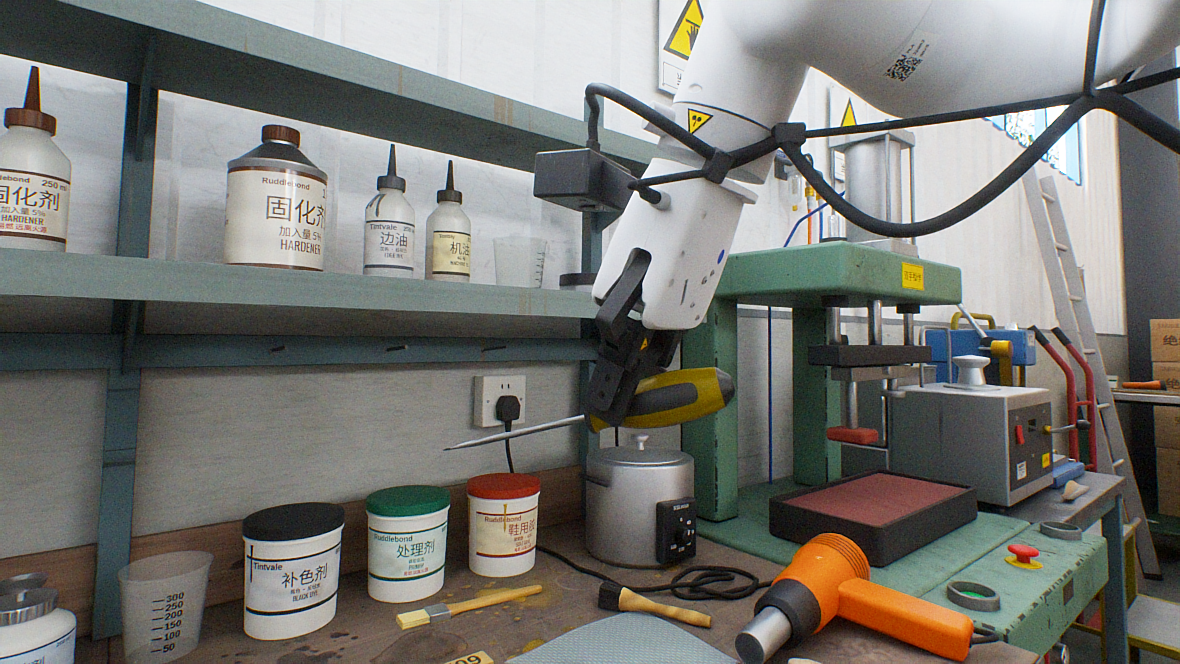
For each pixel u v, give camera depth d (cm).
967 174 265.5
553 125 83.0
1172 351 358.7
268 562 66.2
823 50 30.0
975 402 130.2
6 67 67.6
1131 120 25.6
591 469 93.3
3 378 65.1
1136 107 25.3
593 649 65.0
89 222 71.7
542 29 115.0
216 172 80.4
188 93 71.9
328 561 69.7
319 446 85.7
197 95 72.5
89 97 72.2
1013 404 128.6
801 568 70.5
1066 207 371.4
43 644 54.7
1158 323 364.0
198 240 78.8
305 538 67.4
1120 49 24.5
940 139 244.0
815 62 31.5
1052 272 295.0
